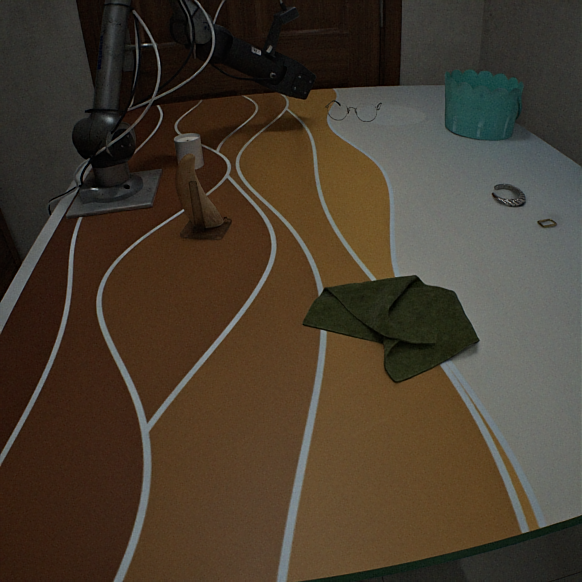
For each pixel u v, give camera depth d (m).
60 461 0.406
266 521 0.359
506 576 1.022
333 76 1.625
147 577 0.322
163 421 0.443
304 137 1.049
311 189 0.828
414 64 1.620
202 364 0.502
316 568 0.326
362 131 1.069
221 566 0.330
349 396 0.459
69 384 0.484
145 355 0.517
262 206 0.785
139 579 0.321
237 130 1.114
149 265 0.661
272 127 1.118
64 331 0.555
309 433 0.426
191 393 0.471
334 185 0.837
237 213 0.769
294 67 0.997
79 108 1.580
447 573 1.049
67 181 1.741
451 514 0.353
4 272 1.719
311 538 0.346
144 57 1.508
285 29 1.518
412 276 0.572
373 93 1.349
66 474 0.395
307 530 0.351
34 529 0.350
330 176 0.869
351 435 0.422
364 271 0.624
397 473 0.387
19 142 1.617
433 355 0.489
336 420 0.436
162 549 0.341
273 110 1.237
